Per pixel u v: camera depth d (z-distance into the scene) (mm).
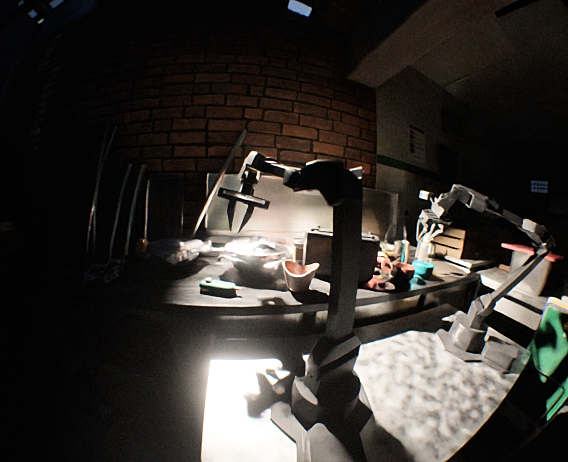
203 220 1201
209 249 763
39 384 334
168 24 796
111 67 794
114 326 564
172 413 448
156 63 883
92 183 972
